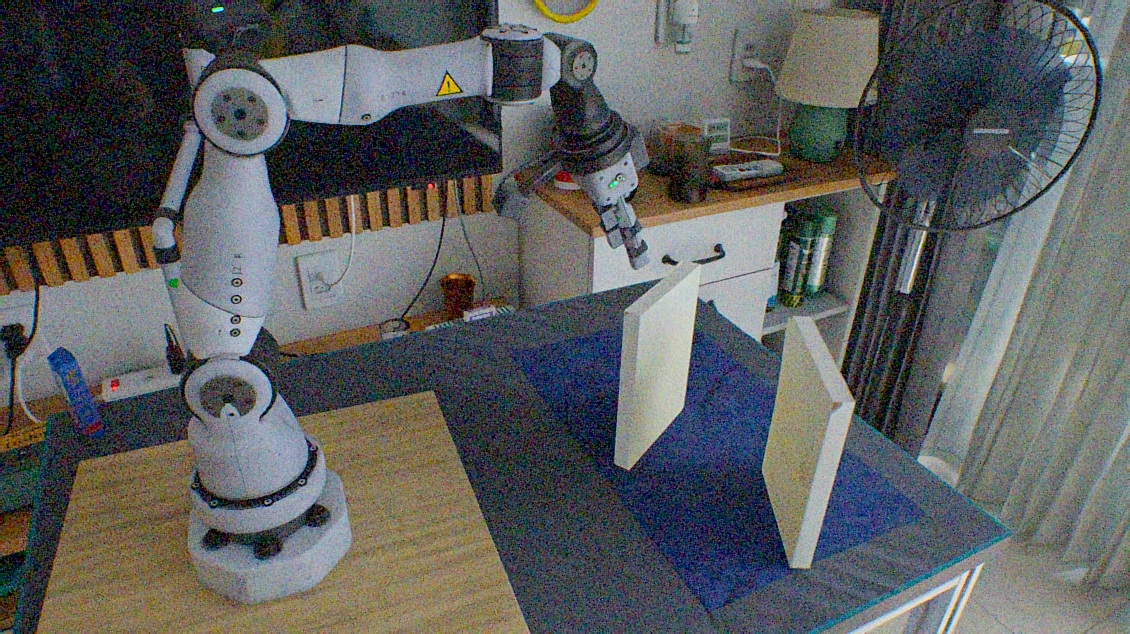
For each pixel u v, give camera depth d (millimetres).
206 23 765
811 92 1557
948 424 1951
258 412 615
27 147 1024
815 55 1536
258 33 820
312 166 1221
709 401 977
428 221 1562
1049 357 1598
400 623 656
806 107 1636
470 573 706
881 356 1581
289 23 1107
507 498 816
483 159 1359
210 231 534
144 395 964
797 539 715
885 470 867
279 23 1101
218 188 531
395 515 769
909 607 773
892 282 1827
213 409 597
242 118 502
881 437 920
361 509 776
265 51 1109
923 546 766
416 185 1324
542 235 1555
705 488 834
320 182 1240
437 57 537
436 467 834
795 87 1579
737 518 795
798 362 731
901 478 855
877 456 888
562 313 1173
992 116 1193
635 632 671
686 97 1722
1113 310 1491
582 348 1084
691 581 721
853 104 1551
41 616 652
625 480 843
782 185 1539
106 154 1074
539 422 933
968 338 1805
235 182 530
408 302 1631
